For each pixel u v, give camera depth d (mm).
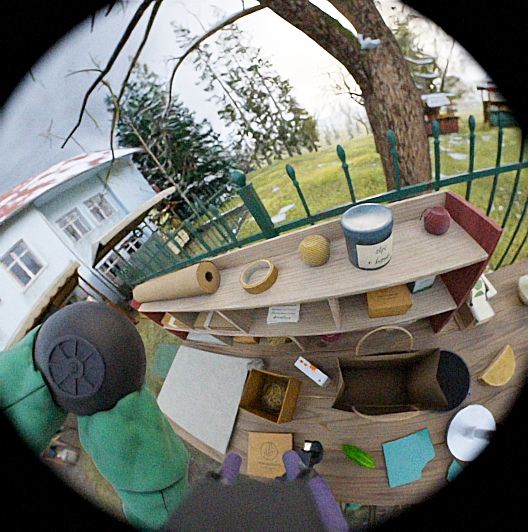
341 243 323
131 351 90
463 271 177
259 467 244
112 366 70
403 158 963
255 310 537
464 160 1427
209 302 410
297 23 465
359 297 376
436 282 264
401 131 808
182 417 457
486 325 181
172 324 658
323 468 199
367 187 2496
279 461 245
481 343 170
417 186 398
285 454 74
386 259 218
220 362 610
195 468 696
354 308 363
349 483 139
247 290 348
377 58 488
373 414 156
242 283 357
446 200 190
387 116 797
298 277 320
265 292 336
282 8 359
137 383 85
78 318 69
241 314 472
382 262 220
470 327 215
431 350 167
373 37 388
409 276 189
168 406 519
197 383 569
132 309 4272
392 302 268
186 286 403
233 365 572
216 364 609
